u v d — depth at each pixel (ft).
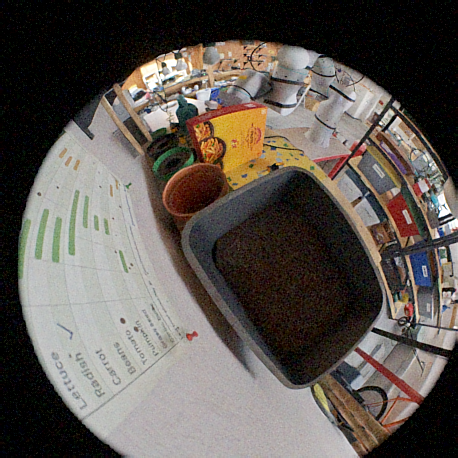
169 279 0.578
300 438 0.306
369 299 0.759
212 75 2.753
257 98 0.809
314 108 5.166
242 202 0.786
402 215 2.009
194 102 1.903
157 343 0.272
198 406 0.214
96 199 0.250
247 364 0.726
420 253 1.757
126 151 0.671
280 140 1.388
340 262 0.947
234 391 0.395
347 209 1.281
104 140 0.294
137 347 0.205
